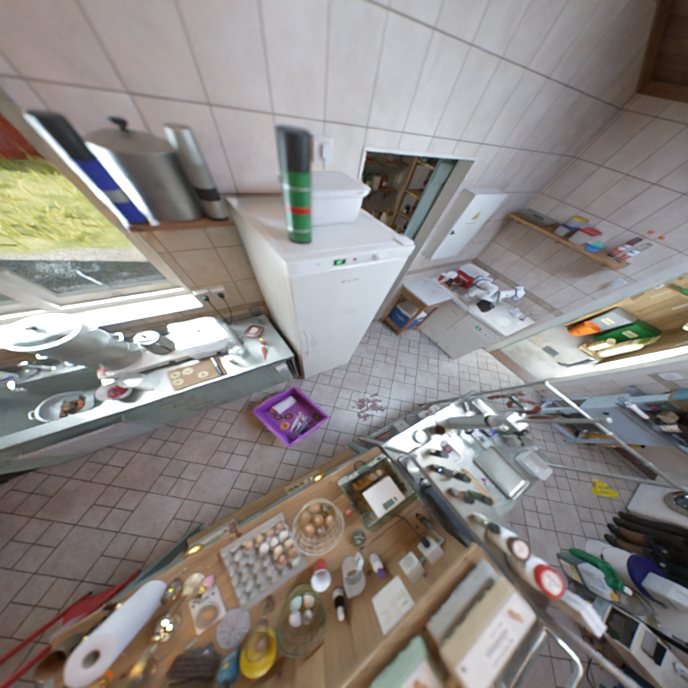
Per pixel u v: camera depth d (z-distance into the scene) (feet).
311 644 2.469
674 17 2.960
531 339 10.880
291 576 2.828
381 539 3.261
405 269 6.637
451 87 2.661
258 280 3.989
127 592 2.729
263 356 4.605
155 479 5.230
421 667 1.656
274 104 2.138
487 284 6.038
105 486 5.008
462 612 1.869
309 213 1.989
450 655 1.606
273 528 3.040
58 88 1.586
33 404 3.949
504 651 1.633
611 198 4.878
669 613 4.665
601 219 5.152
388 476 3.221
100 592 4.112
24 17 1.332
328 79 2.141
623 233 5.001
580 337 11.690
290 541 2.972
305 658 2.327
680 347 8.129
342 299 3.184
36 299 3.209
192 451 5.692
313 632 2.600
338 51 2.002
